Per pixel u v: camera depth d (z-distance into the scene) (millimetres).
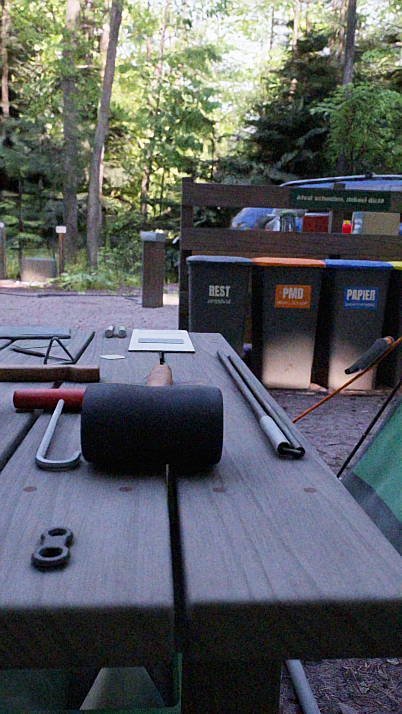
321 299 2937
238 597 274
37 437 492
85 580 282
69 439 490
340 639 278
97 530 333
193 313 2732
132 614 265
